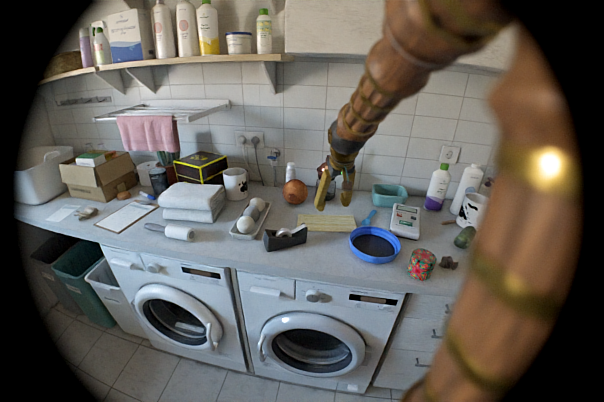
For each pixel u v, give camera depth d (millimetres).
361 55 765
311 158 1264
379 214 1099
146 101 1254
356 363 975
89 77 1251
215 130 1283
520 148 97
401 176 1226
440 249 891
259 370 1251
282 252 867
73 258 1408
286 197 1110
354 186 1296
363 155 1210
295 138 1229
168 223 1006
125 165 1212
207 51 948
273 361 1087
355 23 704
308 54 843
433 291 741
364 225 1005
